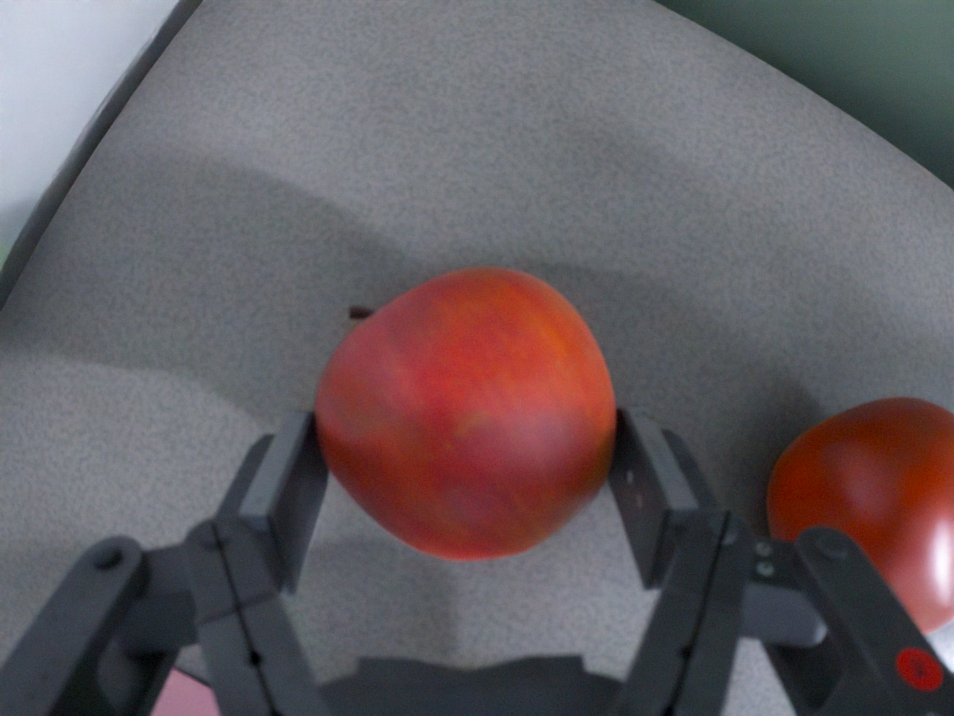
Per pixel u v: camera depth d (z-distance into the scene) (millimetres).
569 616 159
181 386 166
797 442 137
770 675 156
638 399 166
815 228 171
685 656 67
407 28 179
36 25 133
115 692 82
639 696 60
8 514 162
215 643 67
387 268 170
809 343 167
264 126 175
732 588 80
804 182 173
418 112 175
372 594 160
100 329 168
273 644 67
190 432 165
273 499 101
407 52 178
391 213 172
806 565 83
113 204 173
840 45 172
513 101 176
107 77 169
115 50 166
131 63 176
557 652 158
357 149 174
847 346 167
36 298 169
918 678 62
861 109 192
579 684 68
